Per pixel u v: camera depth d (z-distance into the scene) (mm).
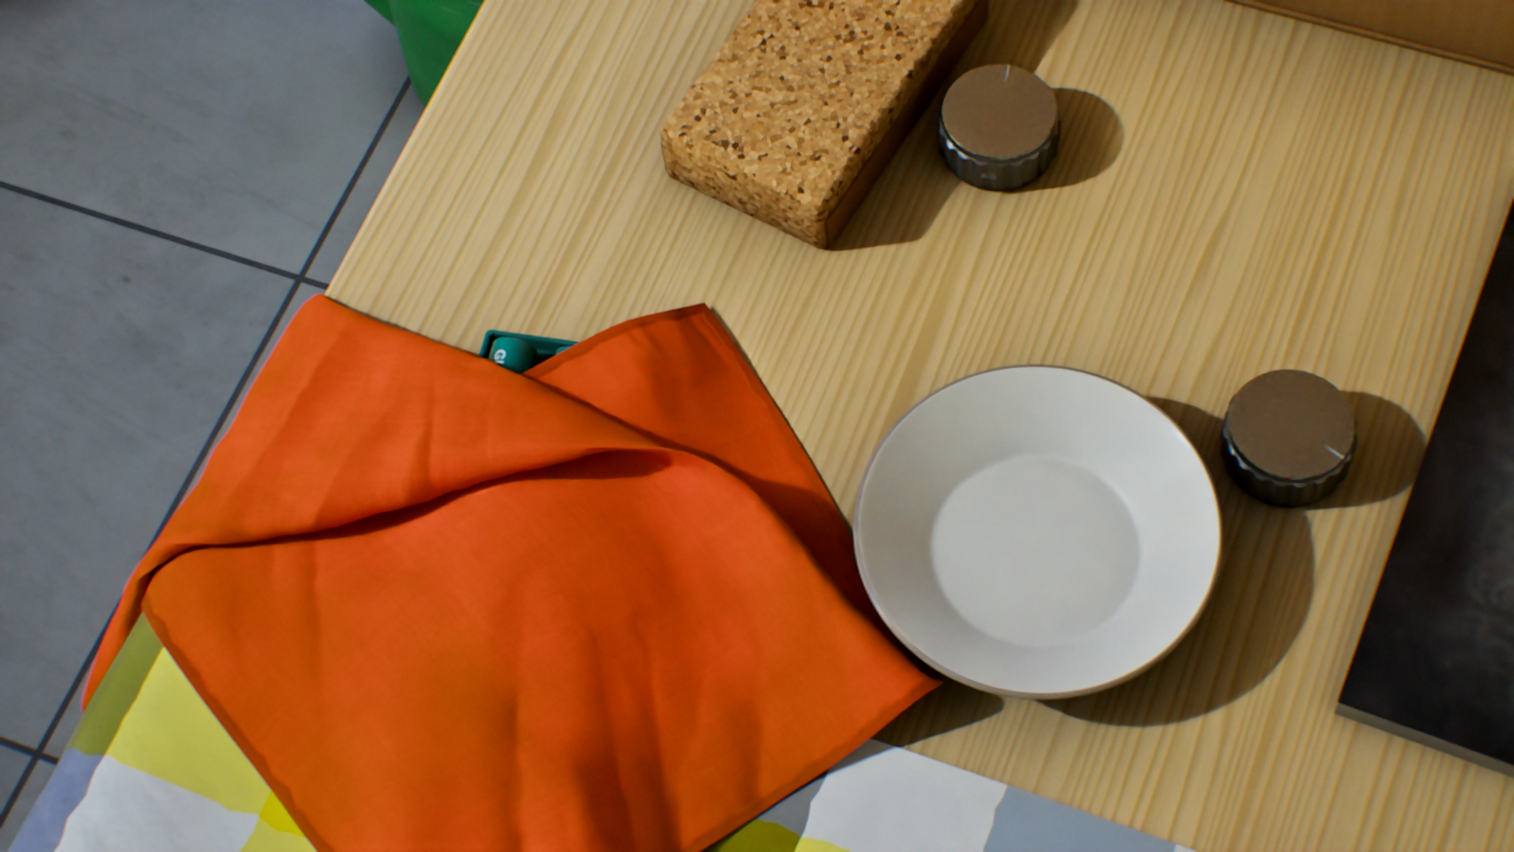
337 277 830
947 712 742
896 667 727
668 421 780
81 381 1851
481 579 742
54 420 1836
